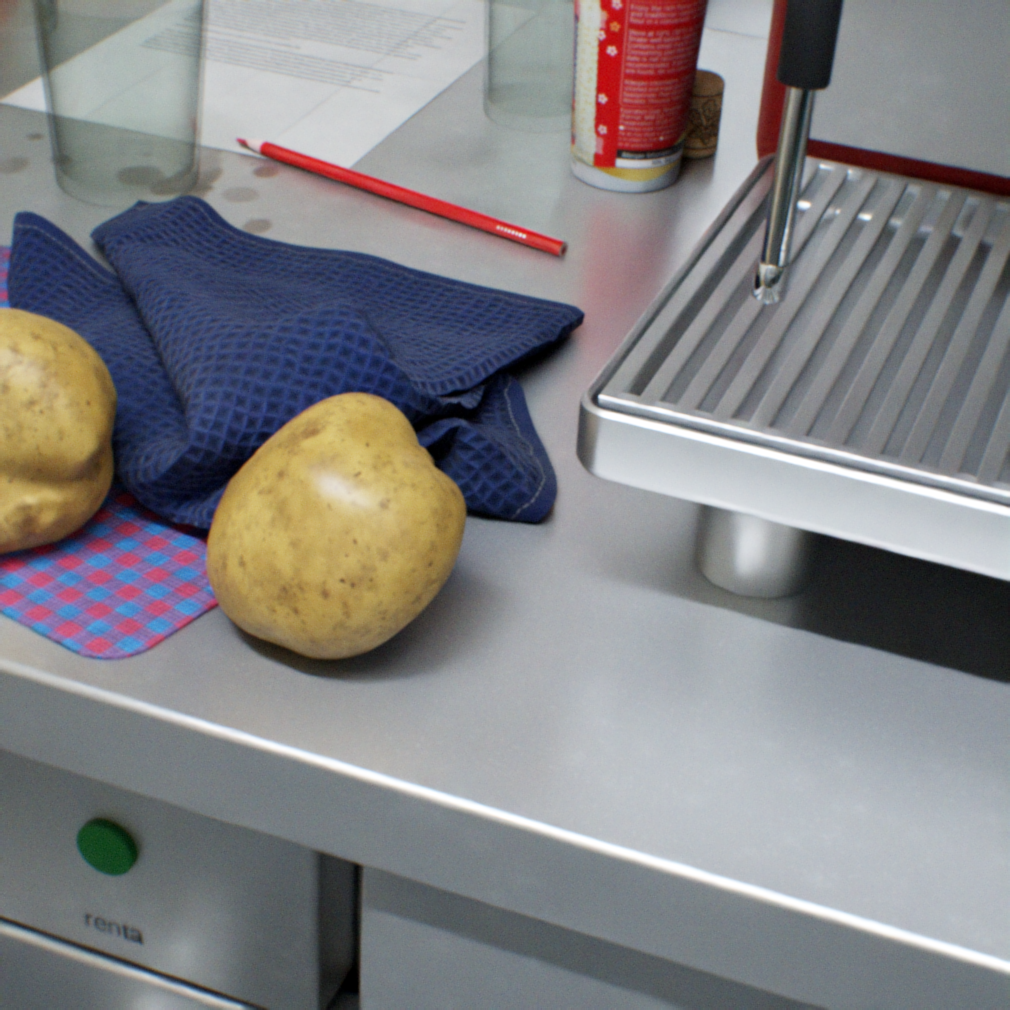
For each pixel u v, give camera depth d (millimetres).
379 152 932
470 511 680
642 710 595
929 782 574
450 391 706
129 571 636
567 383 758
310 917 675
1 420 606
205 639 611
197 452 628
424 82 1009
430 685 599
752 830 553
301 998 696
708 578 653
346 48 1044
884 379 661
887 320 648
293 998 698
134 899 703
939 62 731
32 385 605
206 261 814
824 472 573
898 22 729
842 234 702
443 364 723
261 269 815
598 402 610
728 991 566
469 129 962
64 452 612
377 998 621
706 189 918
